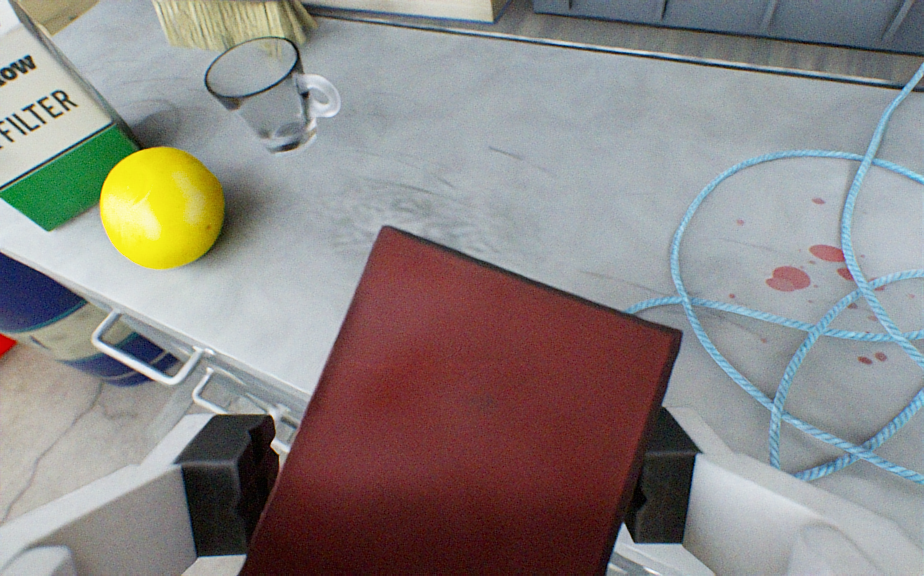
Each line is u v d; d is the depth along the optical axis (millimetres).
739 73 335
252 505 83
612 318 76
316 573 70
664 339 76
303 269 306
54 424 1357
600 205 295
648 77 348
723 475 76
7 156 319
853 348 227
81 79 353
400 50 417
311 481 72
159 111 427
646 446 74
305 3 483
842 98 308
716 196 284
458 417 73
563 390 74
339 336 74
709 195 285
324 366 73
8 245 364
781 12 331
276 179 355
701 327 239
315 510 71
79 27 543
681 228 272
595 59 368
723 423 219
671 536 84
